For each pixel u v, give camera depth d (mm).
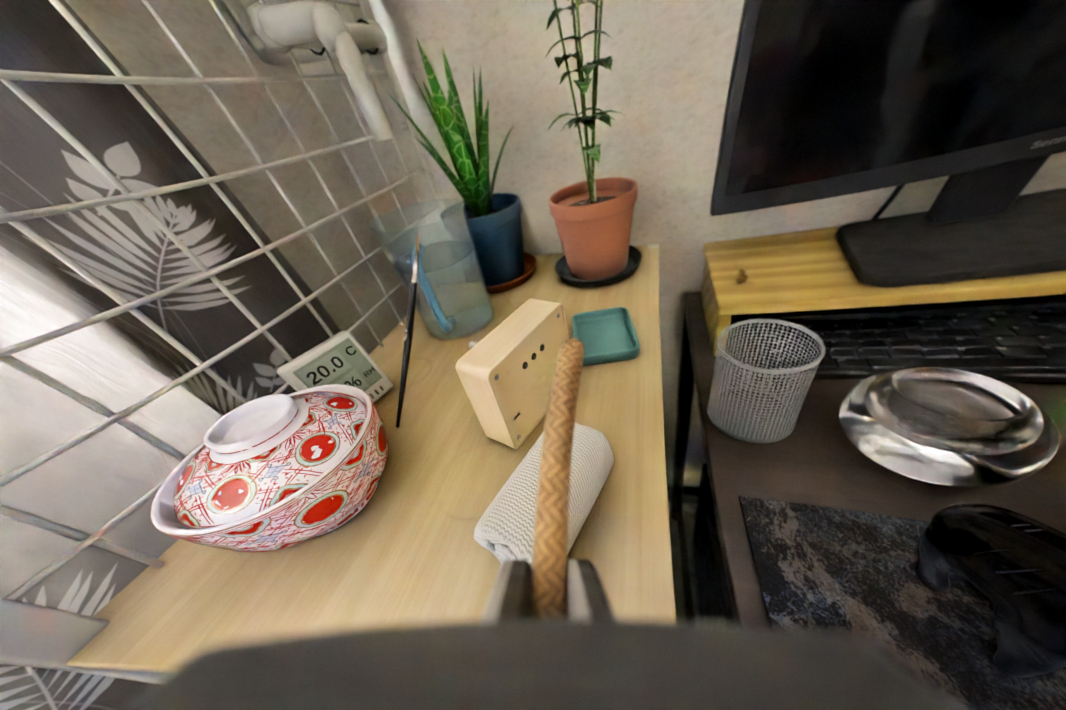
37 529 280
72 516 288
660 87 481
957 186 421
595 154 401
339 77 409
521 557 179
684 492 974
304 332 452
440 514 260
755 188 409
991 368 386
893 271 393
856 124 368
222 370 423
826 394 407
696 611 896
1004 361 389
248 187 481
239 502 211
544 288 506
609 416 302
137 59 408
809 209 537
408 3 486
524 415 288
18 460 264
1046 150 370
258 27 316
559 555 103
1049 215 416
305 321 452
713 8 436
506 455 289
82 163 316
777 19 335
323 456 227
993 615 259
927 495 317
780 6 331
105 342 299
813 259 463
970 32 331
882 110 361
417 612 215
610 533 228
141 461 300
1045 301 435
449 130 418
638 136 516
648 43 460
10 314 255
